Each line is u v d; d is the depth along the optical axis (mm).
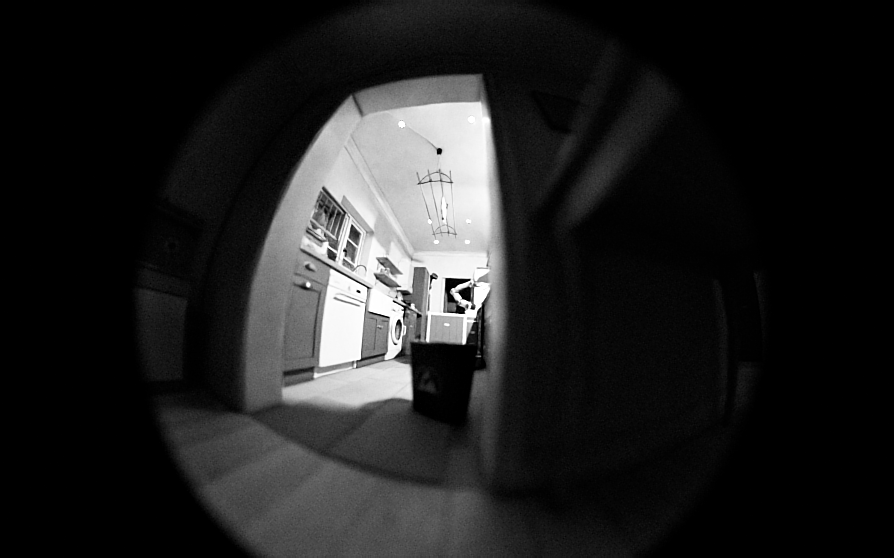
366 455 450
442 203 2072
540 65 687
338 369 1433
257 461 250
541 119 554
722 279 298
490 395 500
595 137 182
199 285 523
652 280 407
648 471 244
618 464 308
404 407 901
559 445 359
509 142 500
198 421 227
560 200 347
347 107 766
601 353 390
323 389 949
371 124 1493
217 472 139
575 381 296
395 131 1636
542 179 487
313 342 1059
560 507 243
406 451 511
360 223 2624
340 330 1371
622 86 85
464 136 1724
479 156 2016
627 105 100
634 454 306
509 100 594
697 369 330
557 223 373
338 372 1420
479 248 4794
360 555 134
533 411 383
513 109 574
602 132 168
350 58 629
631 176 224
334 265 1221
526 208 471
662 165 164
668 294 393
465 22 433
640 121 95
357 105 844
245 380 450
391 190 2723
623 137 133
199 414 255
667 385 345
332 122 706
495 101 566
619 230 364
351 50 560
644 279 410
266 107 558
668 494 138
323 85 802
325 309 1182
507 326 407
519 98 598
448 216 3473
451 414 762
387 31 468
